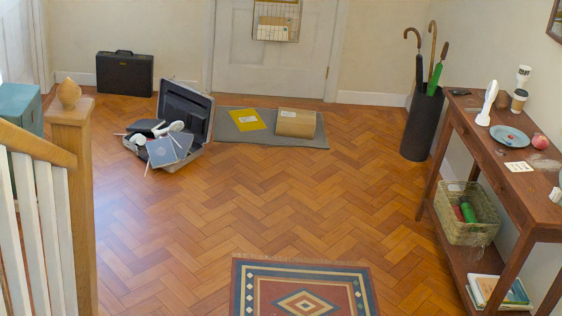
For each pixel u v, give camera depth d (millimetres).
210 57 3883
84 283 1677
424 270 2231
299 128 3341
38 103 2896
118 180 3121
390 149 3169
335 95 3755
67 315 1628
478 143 1887
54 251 1348
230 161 3217
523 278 1882
